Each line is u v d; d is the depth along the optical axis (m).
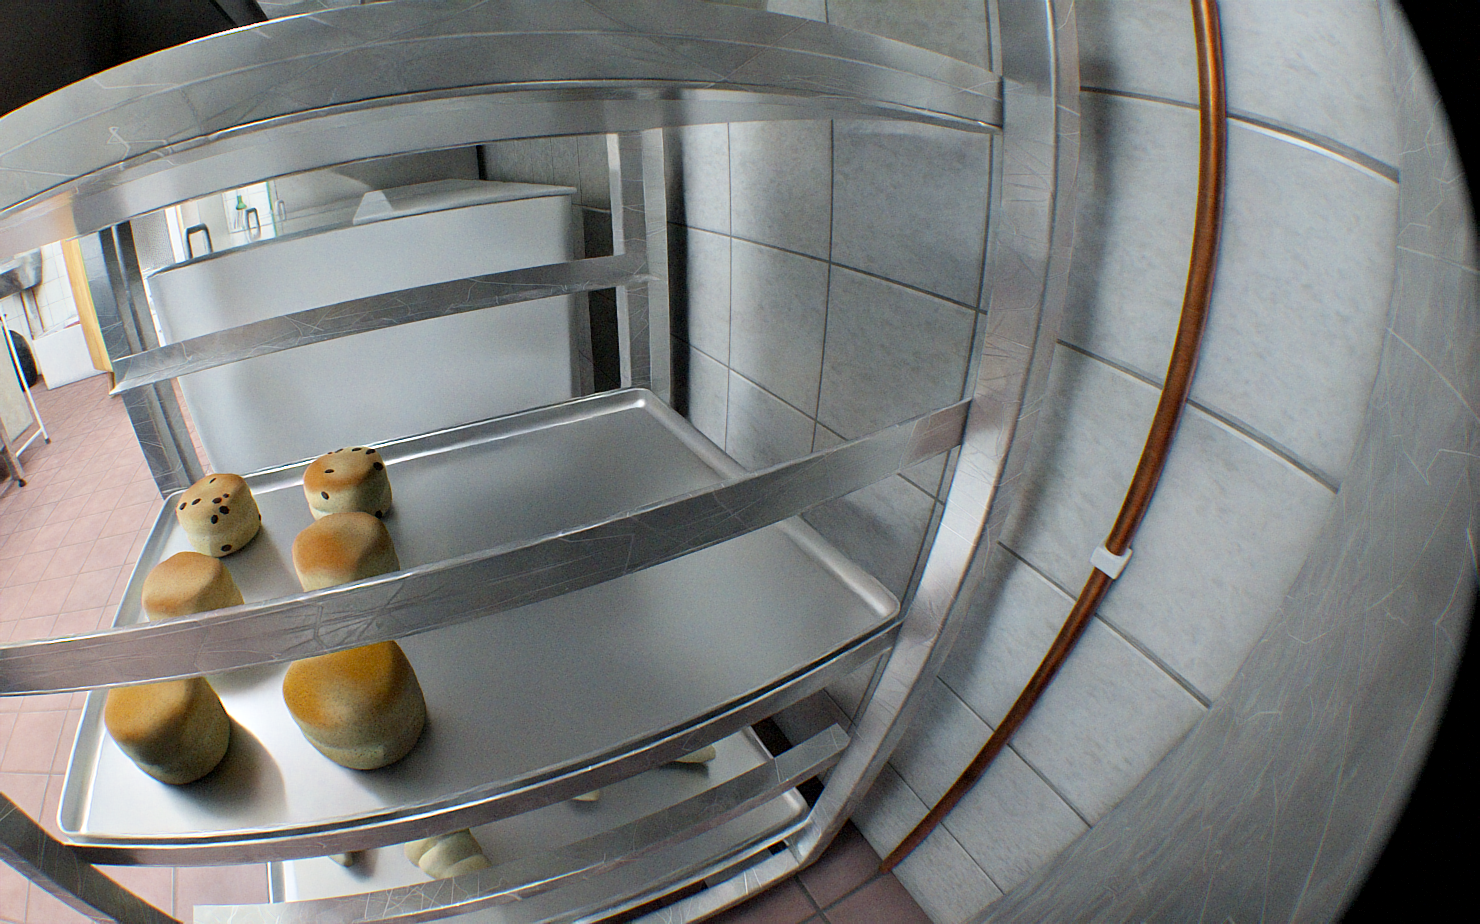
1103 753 0.220
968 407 0.200
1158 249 0.177
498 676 0.273
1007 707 0.311
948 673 0.374
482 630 0.304
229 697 0.252
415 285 0.618
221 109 0.082
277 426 0.624
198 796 0.192
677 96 0.129
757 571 0.329
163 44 0.125
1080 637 0.252
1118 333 0.213
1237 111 0.103
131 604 0.305
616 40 0.103
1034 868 0.255
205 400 0.577
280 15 0.313
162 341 2.056
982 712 0.336
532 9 0.095
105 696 0.233
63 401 2.148
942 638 0.232
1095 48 0.169
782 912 0.428
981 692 0.338
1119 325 0.212
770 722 0.672
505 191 0.673
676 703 0.250
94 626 0.835
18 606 0.848
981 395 0.191
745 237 0.542
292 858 0.176
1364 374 0.062
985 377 0.187
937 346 0.350
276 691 0.260
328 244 0.563
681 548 0.167
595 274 0.493
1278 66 0.067
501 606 0.152
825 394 0.483
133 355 0.373
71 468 1.473
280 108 0.087
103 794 0.177
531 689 0.265
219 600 0.280
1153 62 0.139
